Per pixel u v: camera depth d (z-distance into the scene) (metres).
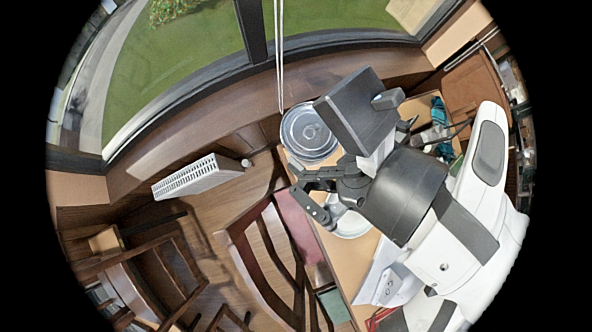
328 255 0.351
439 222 0.050
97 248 0.265
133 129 0.438
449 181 0.066
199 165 0.541
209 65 0.539
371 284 0.325
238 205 1.068
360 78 0.075
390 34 0.556
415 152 0.091
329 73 0.557
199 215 1.043
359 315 0.323
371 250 0.355
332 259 0.350
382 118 0.082
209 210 1.053
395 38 0.546
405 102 0.409
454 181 0.065
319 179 0.152
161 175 0.597
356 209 0.121
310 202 0.141
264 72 0.547
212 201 1.061
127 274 0.238
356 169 0.129
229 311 0.623
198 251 1.006
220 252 1.018
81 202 0.209
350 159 0.149
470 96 0.470
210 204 1.058
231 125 0.519
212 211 1.053
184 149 0.503
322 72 0.556
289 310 0.283
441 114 0.392
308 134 0.206
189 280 0.957
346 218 0.357
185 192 0.662
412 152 0.092
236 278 0.995
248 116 0.525
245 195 1.078
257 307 0.962
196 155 0.614
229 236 0.235
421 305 0.062
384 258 0.336
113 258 0.206
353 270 0.347
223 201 1.066
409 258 0.065
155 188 0.523
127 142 0.437
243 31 0.333
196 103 0.523
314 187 0.175
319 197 0.367
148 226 0.575
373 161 0.095
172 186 0.530
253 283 0.235
